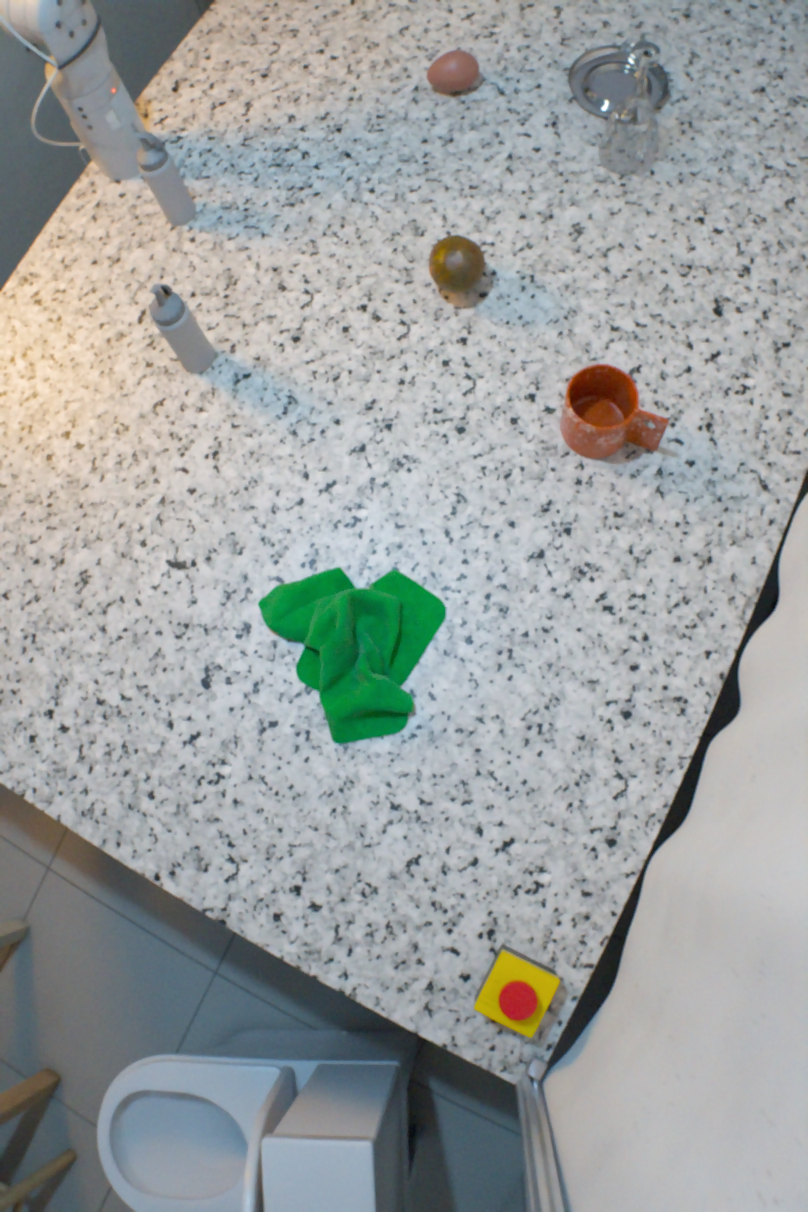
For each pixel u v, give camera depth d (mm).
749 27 1116
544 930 871
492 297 1048
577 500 975
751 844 599
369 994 874
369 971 880
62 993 1665
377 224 1092
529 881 884
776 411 973
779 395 978
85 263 1133
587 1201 528
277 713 955
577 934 866
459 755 923
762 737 711
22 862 1739
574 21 1148
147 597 1005
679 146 1075
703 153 1069
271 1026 1610
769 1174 359
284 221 1110
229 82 1187
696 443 975
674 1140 478
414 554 981
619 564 952
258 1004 1623
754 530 944
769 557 935
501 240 1066
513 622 950
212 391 1059
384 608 940
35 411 1085
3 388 1100
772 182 1048
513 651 943
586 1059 761
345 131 1137
